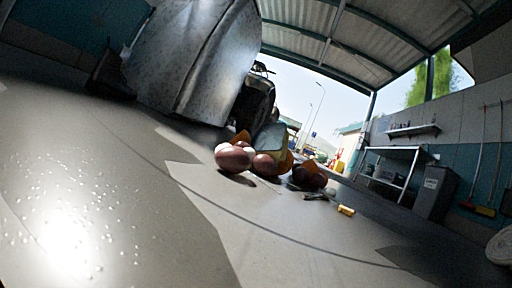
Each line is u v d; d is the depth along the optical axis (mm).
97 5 795
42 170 58
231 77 1077
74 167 94
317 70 5845
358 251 189
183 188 190
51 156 77
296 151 18207
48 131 95
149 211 116
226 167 323
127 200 111
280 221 217
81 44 877
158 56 788
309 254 154
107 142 181
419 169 1986
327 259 152
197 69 772
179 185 192
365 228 310
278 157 467
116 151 176
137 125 350
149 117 531
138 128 331
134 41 1484
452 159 1330
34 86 131
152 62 791
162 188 163
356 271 136
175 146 349
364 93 5569
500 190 469
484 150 805
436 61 7611
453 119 1443
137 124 358
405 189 1692
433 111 1955
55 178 66
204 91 865
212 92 941
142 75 795
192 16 775
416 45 2239
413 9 1637
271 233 175
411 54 2696
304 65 5918
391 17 2167
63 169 80
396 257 187
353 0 2319
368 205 687
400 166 2546
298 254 149
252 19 930
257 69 2031
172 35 783
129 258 64
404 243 268
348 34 3415
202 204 176
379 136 3832
